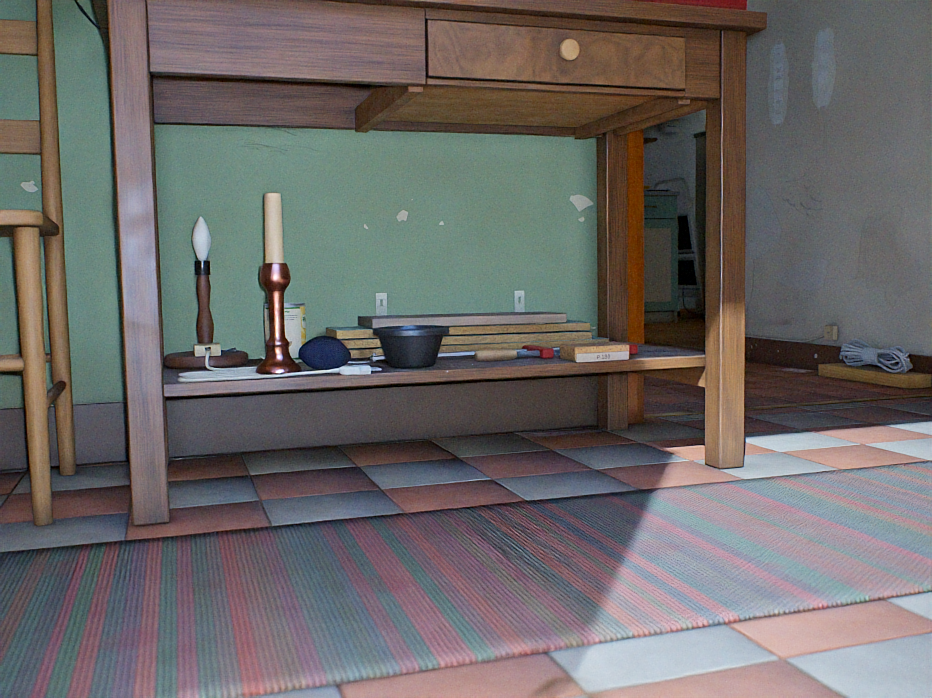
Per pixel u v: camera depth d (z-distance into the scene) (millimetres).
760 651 862
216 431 1858
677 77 1552
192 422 1842
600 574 1070
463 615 951
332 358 1515
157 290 1320
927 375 2671
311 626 926
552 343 1851
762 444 1866
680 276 6194
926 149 2679
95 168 1758
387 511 1396
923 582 1021
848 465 1655
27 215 1298
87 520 1373
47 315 1751
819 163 3120
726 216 1603
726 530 1238
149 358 1323
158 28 1298
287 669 826
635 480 1569
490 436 2012
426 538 1228
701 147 6324
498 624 923
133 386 1319
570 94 1596
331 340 1526
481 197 2005
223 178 1833
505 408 2050
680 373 1774
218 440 1861
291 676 812
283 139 1864
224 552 1180
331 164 1898
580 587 1027
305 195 1886
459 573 1083
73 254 1758
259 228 1862
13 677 819
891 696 766
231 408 1864
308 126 1814
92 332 1779
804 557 1115
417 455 1819
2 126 1627
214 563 1135
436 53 1420
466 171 1990
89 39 1738
